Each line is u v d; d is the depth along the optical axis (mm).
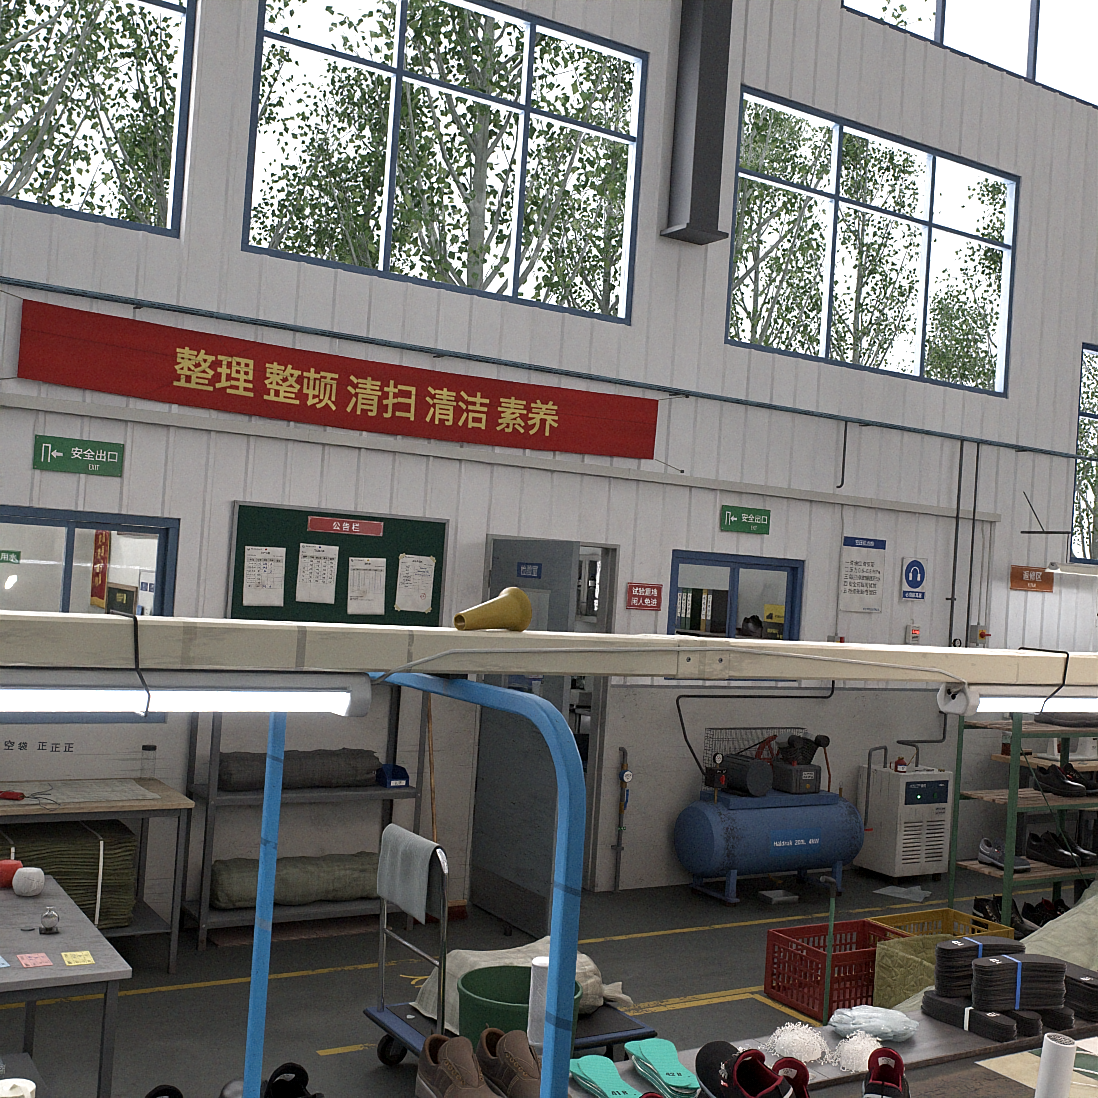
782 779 7912
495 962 4695
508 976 4442
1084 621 10042
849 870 8697
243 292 6473
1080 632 10018
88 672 1468
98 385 6071
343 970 5865
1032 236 9612
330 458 6733
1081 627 10024
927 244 9090
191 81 6328
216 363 6358
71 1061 4632
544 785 6582
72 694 1459
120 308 6159
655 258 7790
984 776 9434
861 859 8541
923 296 9087
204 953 5977
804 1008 5671
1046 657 2324
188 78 6328
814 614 8547
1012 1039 3259
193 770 6341
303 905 6391
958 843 9299
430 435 6981
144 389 6192
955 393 9227
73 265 6043
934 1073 3016
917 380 9045
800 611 8506
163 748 6284
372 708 6863
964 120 9201
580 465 7483
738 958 6467
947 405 9159
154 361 6213
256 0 6483
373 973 5850
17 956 3414
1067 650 9939
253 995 2230
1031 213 9608
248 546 6477
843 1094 2853
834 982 6112
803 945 5702
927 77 8996
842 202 8668
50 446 5982
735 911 7398
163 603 6317
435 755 7066
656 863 7873
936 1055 3136
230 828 6467
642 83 7762
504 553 7105
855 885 8261
